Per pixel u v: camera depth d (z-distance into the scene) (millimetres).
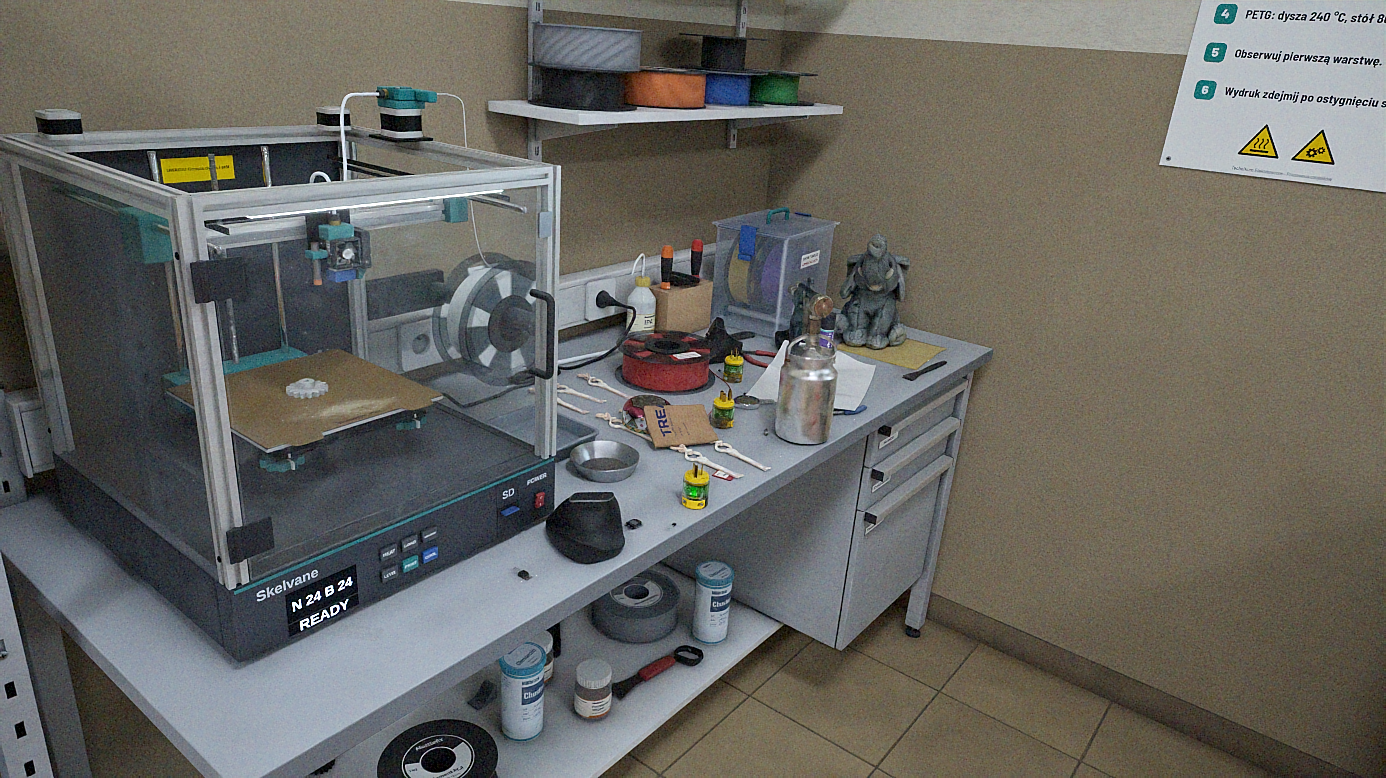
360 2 1413
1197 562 2011
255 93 1326
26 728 931
